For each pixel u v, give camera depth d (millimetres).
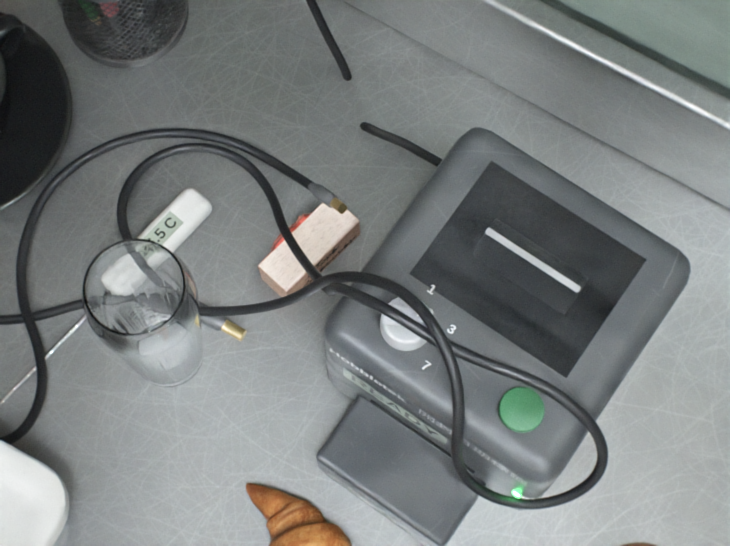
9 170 917
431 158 915
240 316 901
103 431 879
